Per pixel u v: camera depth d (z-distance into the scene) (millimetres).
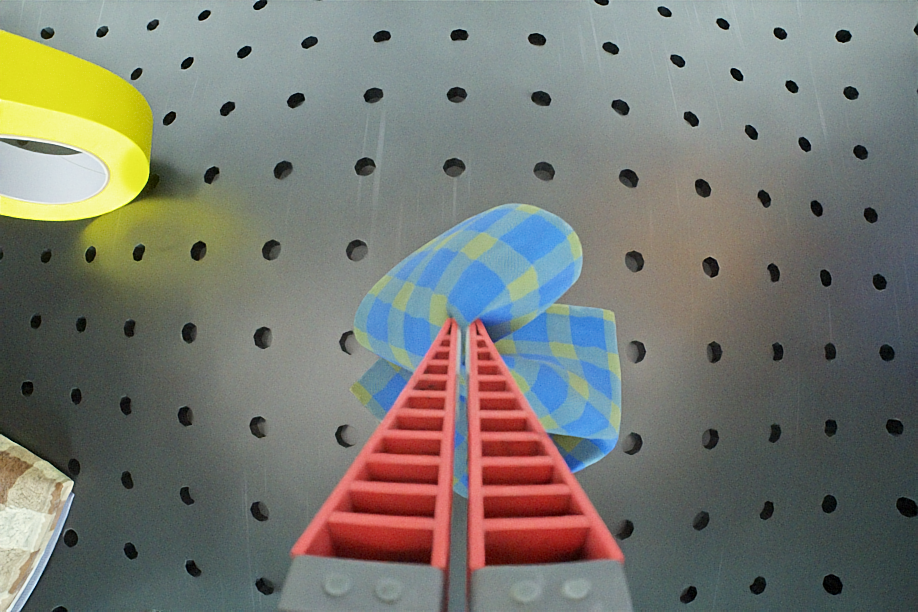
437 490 92
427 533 82
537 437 109
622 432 252
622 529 255
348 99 286
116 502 256
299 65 292
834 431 245
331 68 291
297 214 276
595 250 267
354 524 82
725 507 242
